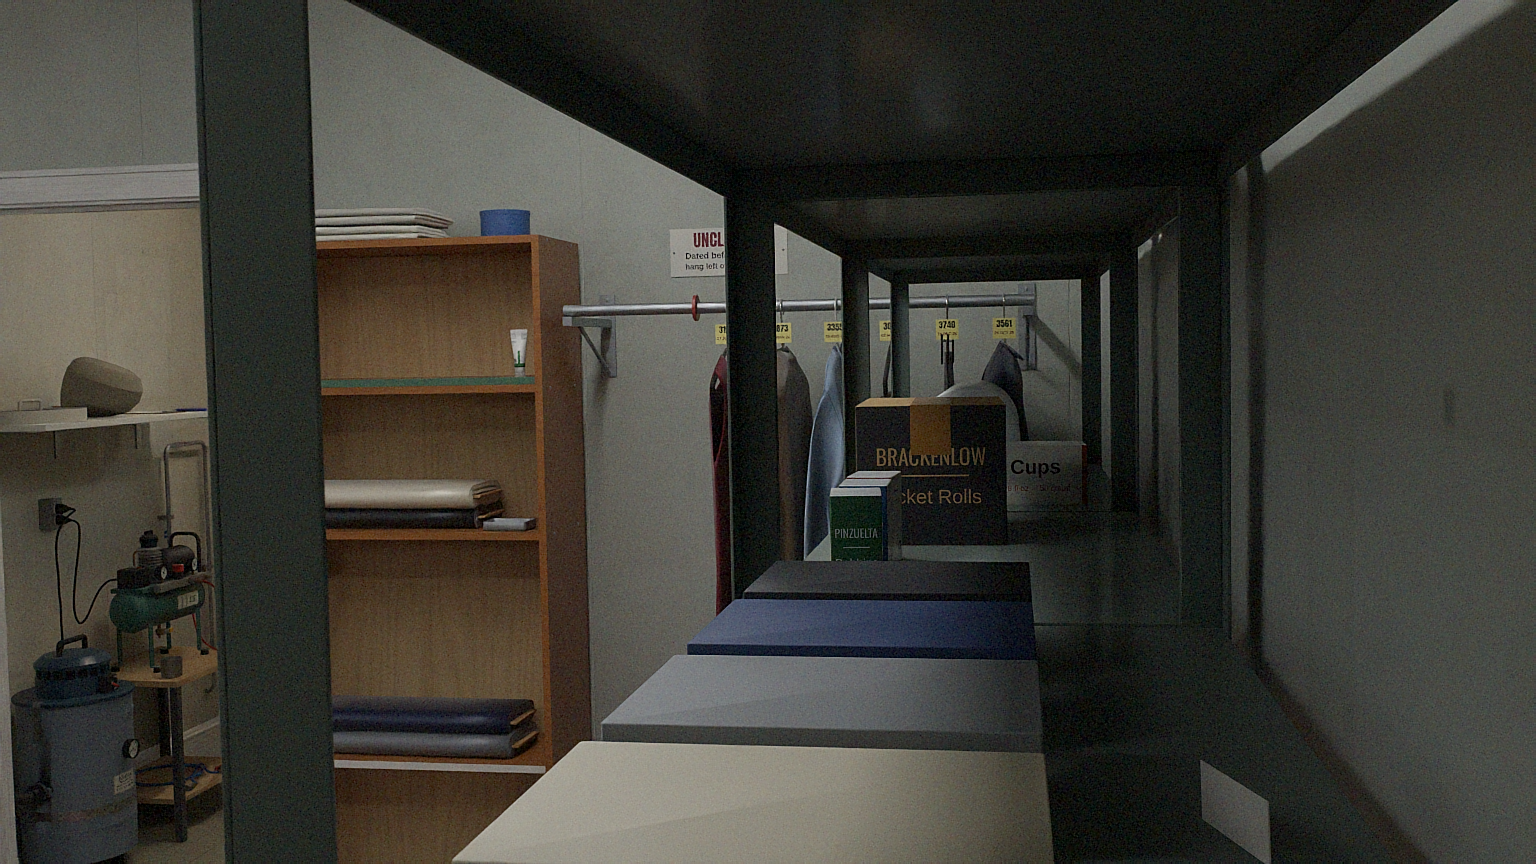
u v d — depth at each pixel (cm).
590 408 378.8
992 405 175.5
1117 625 125.8
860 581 111.1
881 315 365.1
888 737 67.8
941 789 58.5
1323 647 96.7
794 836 53.2
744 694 75.3
